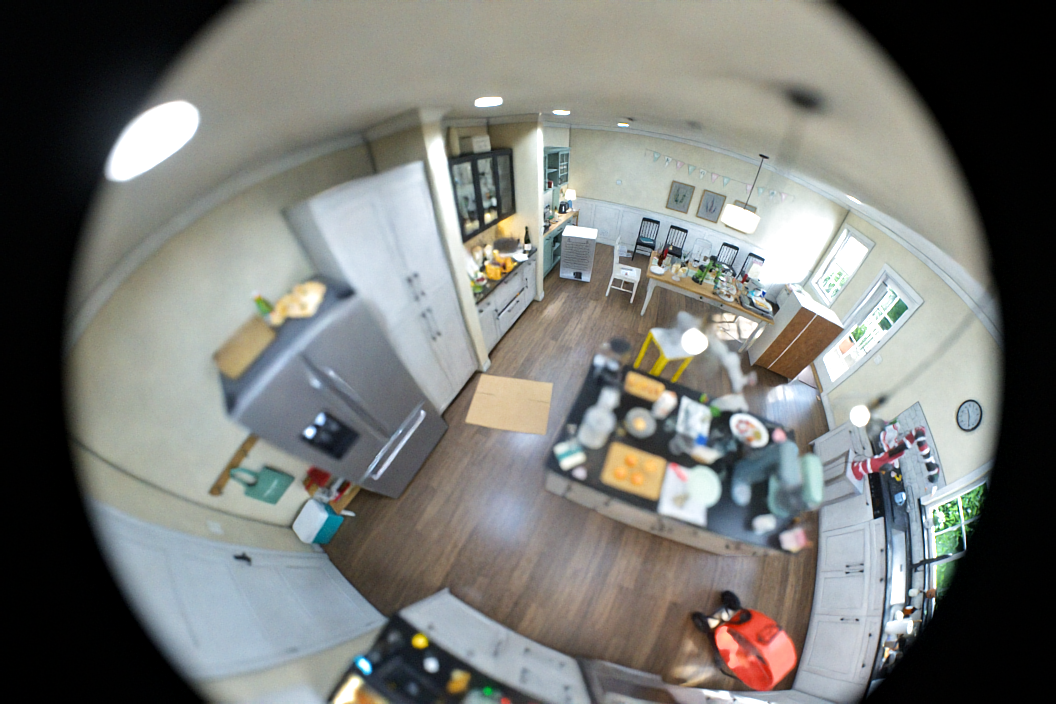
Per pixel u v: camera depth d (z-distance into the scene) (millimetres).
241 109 154
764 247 3429
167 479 492
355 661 468
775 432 1331
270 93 171
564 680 785
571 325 3451
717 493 1141
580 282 4176
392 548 1682
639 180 3878
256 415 715
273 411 795
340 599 1144
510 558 1691
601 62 390
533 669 832
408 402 1735
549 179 3525
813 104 168
